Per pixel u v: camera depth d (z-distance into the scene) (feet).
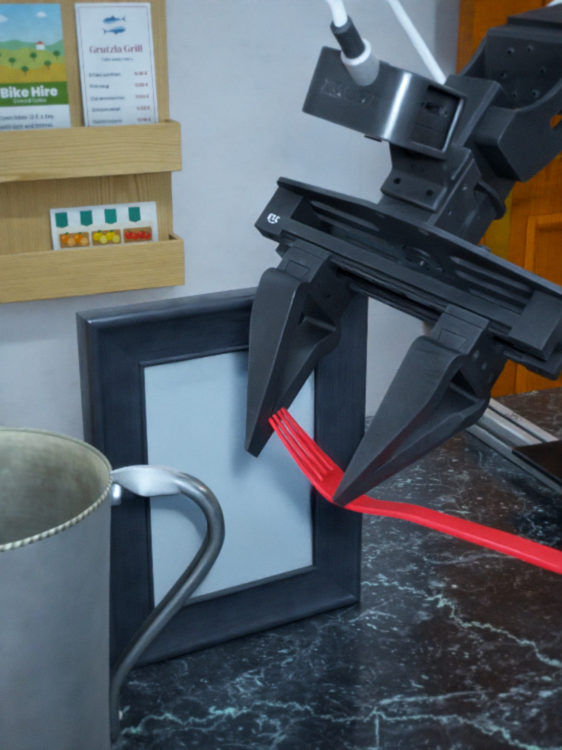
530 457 3.184
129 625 2.387
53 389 5.275
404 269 1.539
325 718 2.257
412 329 5.927
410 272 1.533
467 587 2.739
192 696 2.326
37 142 4.702
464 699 2.316
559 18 1.626
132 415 2.246
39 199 4.947
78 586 1.647
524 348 1.451
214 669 2.416
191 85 5.071
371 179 5.561
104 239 5.081
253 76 5.167
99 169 4.837
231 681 2.375
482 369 1.503
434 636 2.536
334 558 2.610
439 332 1.474
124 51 4.855
